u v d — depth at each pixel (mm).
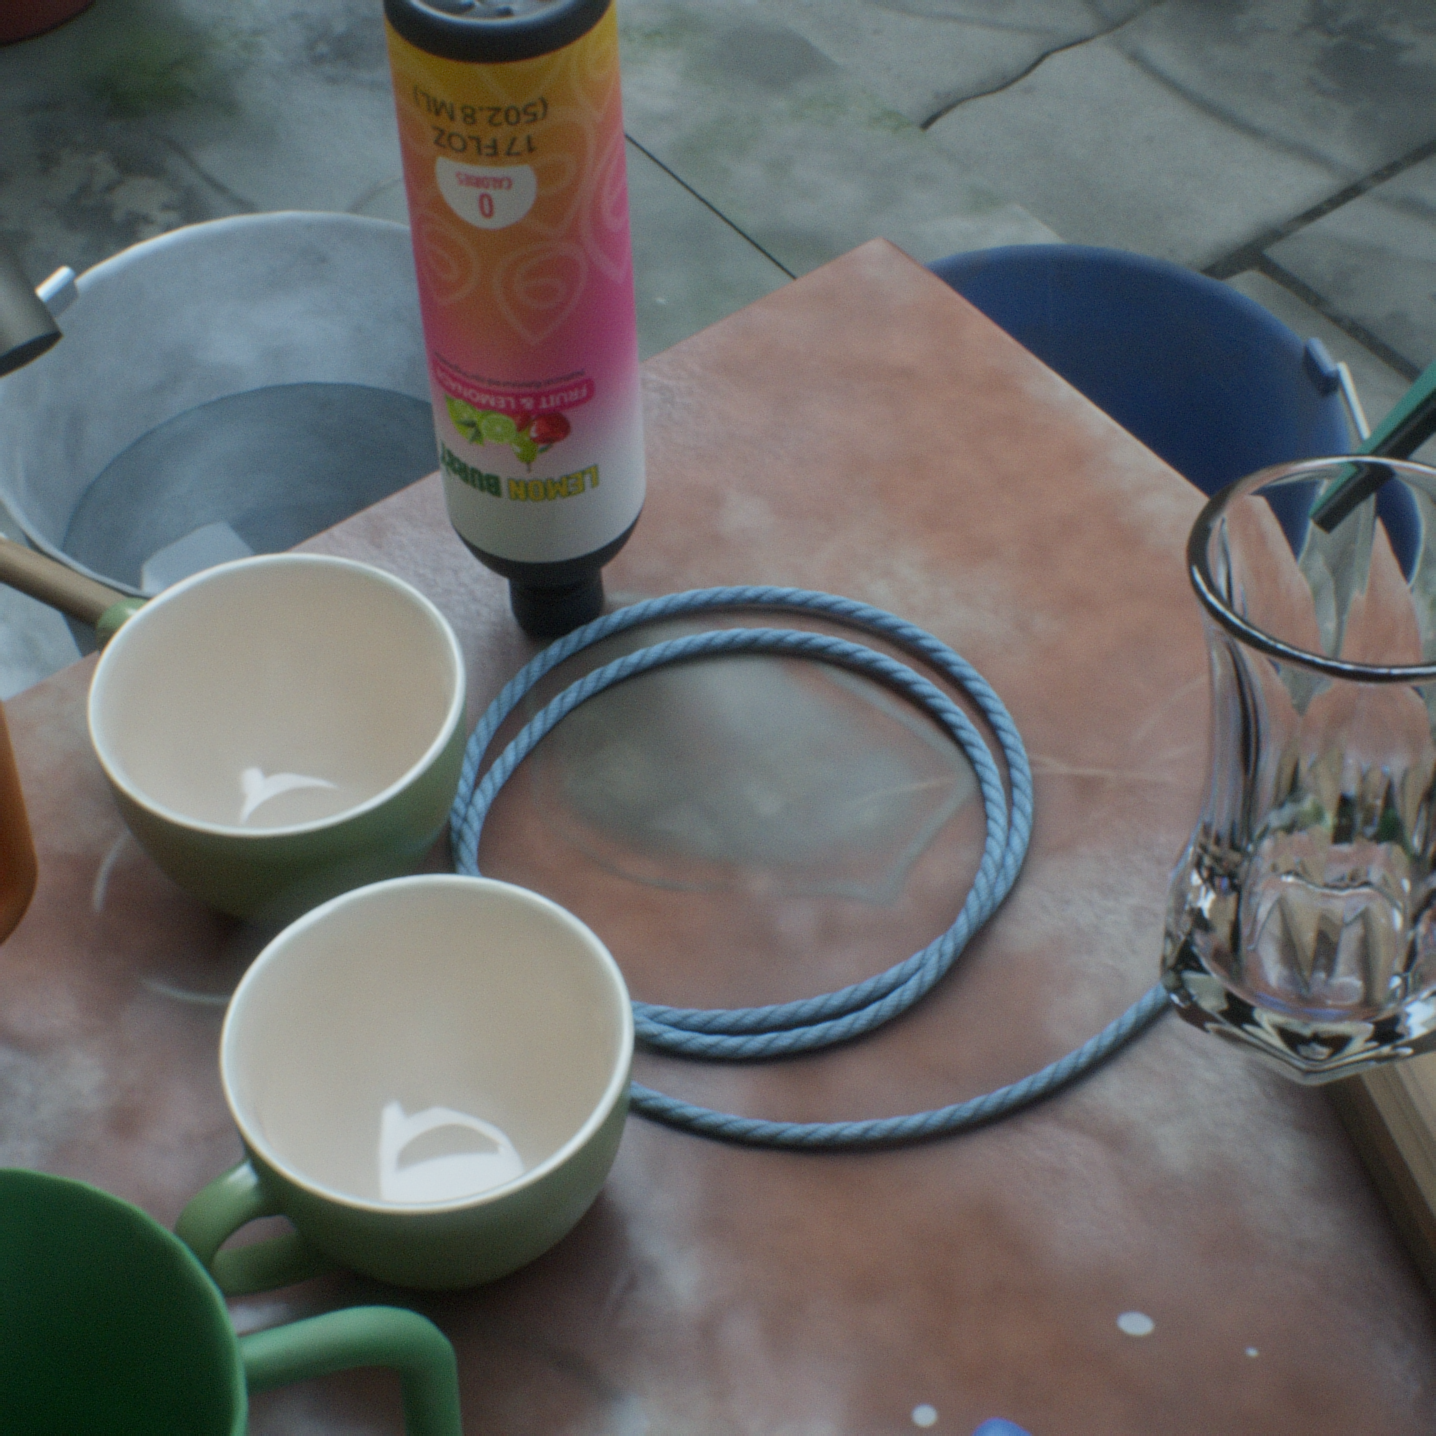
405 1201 785
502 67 750
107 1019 831
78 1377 692
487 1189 720
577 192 784
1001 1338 763
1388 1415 746
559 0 756
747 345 985
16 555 1551
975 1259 777
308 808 865
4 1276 671
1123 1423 747
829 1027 814
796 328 989
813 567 924
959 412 963
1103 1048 808
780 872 854
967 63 2242
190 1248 734
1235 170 2161
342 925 774
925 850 857
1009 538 929
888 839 860
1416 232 2115
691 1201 790
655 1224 786
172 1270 644
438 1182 788
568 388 825
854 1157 796
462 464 851
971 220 2131
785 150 2176
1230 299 1663
